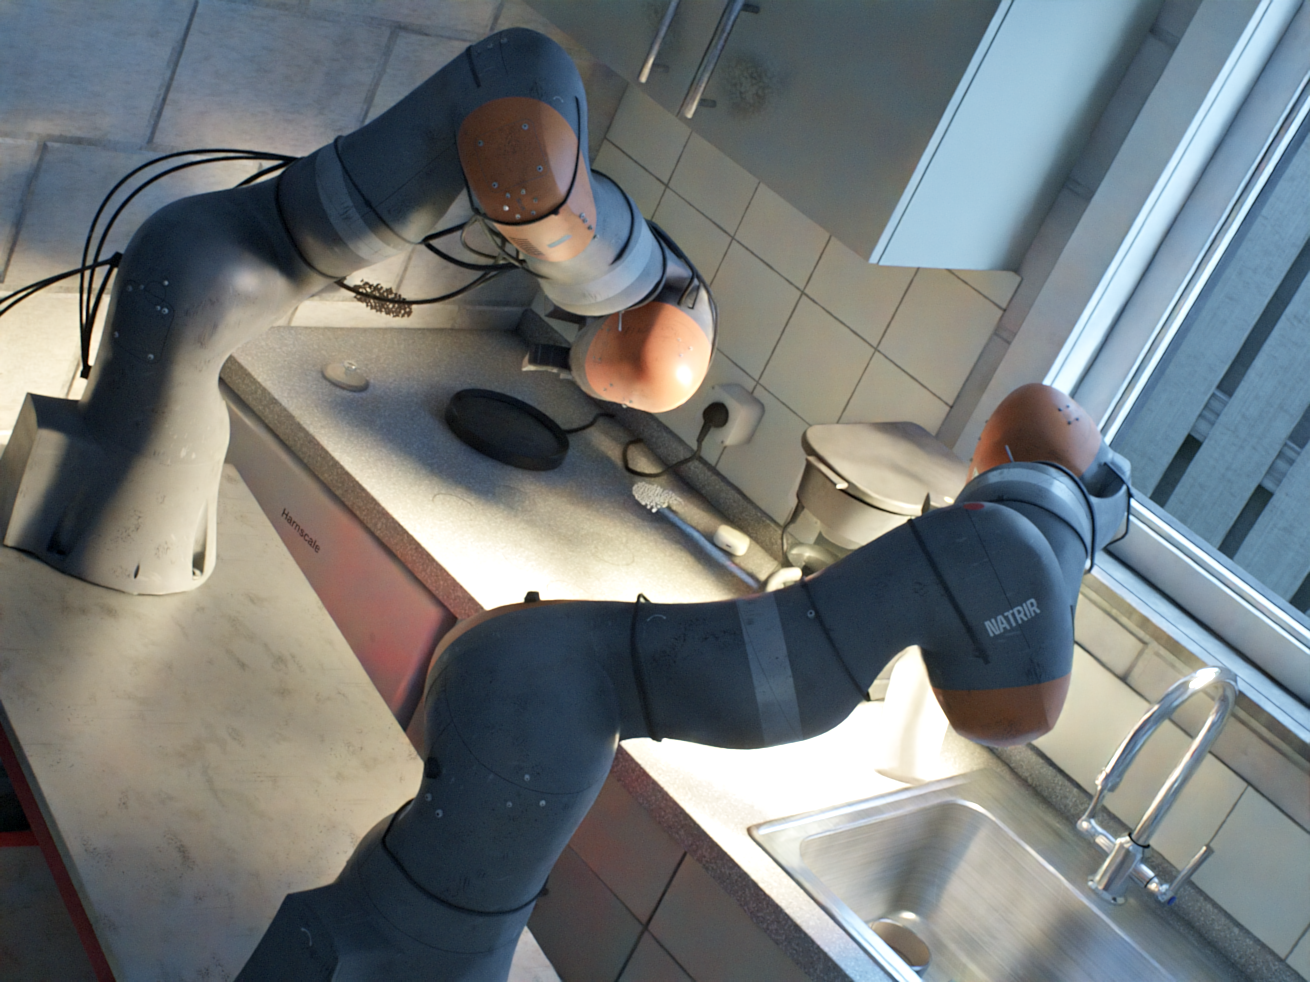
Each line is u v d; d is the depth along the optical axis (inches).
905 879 108.78
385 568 110.96
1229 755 105.94
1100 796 105.83
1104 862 105.49
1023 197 108.39
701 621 74.67
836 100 103.70
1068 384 112.26
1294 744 102.42
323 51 112.75
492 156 86.64
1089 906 104.54
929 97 100.22
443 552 107.81
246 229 94.56
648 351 98.60
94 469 97.63
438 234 93.74
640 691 75.72
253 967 78.24
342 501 113.82
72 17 101.97
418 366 125.21
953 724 75.81
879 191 102.31
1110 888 105.15
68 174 107.00
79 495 98.11
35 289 94.98
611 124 130.11
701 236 125.92
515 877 74.53
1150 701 108.57
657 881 100.44
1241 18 102.89
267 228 95.55
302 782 92.36
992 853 107.88
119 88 105.98
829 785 104.00
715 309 101.57
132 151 108.82
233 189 96.59
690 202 126.34
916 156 100.85
